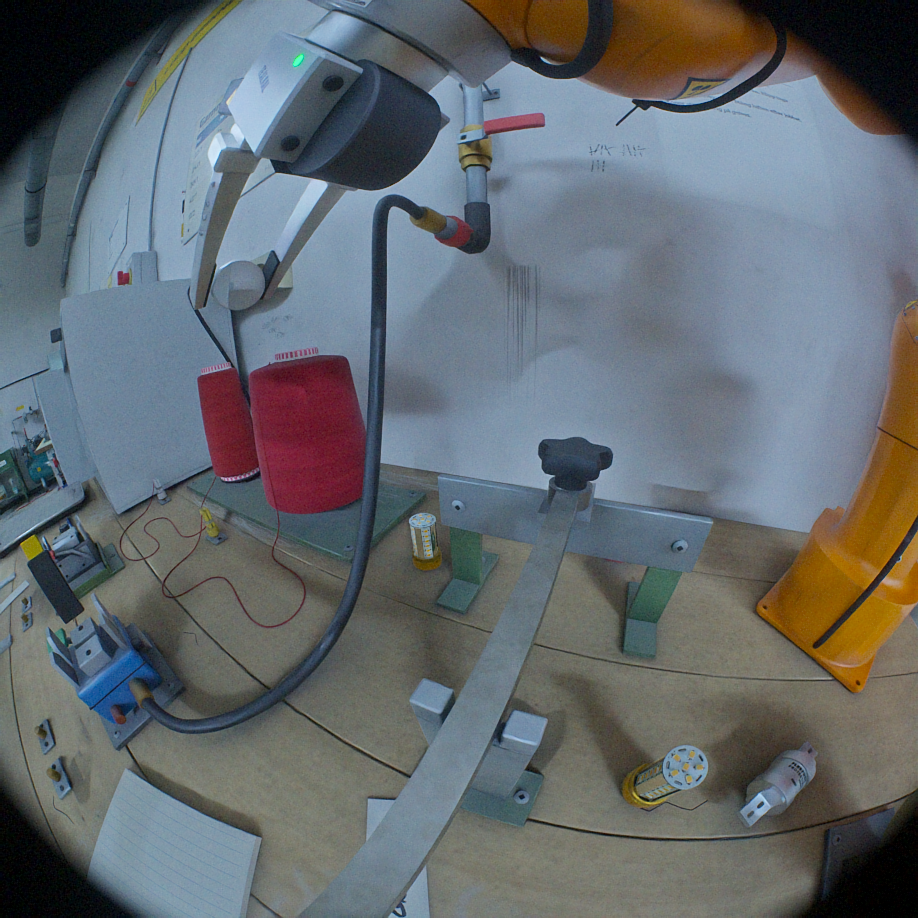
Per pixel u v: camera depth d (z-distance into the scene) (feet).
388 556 0.969
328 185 0.326
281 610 0.743
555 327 1.065
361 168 0.222
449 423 1.417
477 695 0.216
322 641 0.600
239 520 1.144
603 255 0.878
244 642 0.629
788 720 0.340
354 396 1.040
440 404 1.393
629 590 0.773
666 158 0.598
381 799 0.347
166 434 1.326
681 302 0.844
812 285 0.579
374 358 0.600
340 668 0.602
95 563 0.737
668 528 0.536
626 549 0.591
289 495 0.961
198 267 0.329
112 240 2.243
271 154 0.182
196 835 0.175
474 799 0.346
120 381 1.011
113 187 1.821
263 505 1.207
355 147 0.187
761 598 0.673
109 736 0.267
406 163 0.237
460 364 1.274
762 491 0.968
